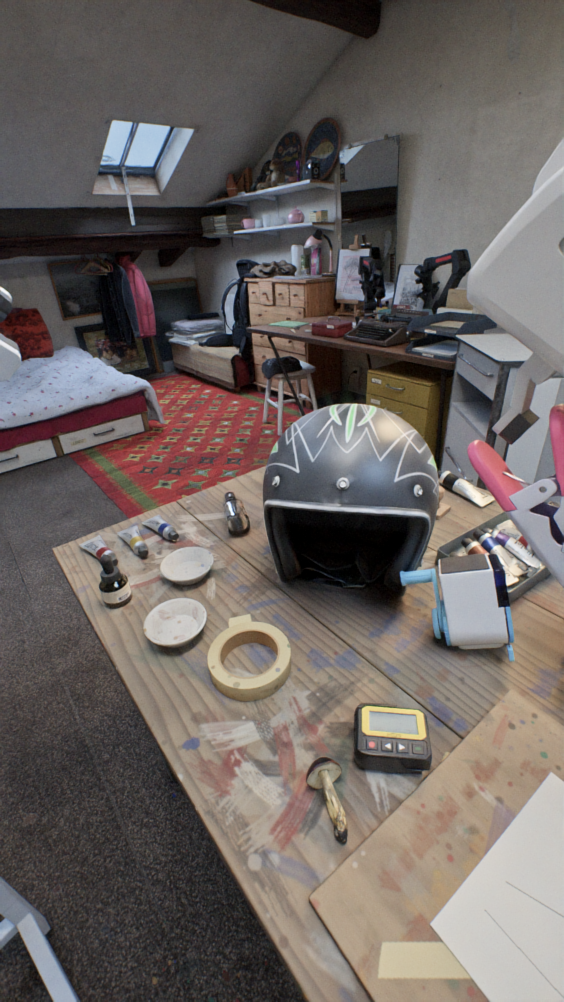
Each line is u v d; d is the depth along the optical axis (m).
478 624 0.498
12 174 2.814
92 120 2.597
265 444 3.012
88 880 0.928
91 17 1.983
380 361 3.363
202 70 2.492
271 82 2.752
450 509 0.819
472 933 0.301
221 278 4.633
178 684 0.511
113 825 1.023
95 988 0.779
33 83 2.221
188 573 0.682
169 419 3.562
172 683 0.513
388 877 0.334
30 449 2.849
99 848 0.982
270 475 0.560
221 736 0.453
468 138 2.307
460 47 2.171
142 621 0.603
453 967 0.287
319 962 0.299
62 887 0.917
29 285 4.028
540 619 0.571
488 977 0.281
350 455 0.489
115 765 1.151
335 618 0.593
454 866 0.338
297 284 3.204
